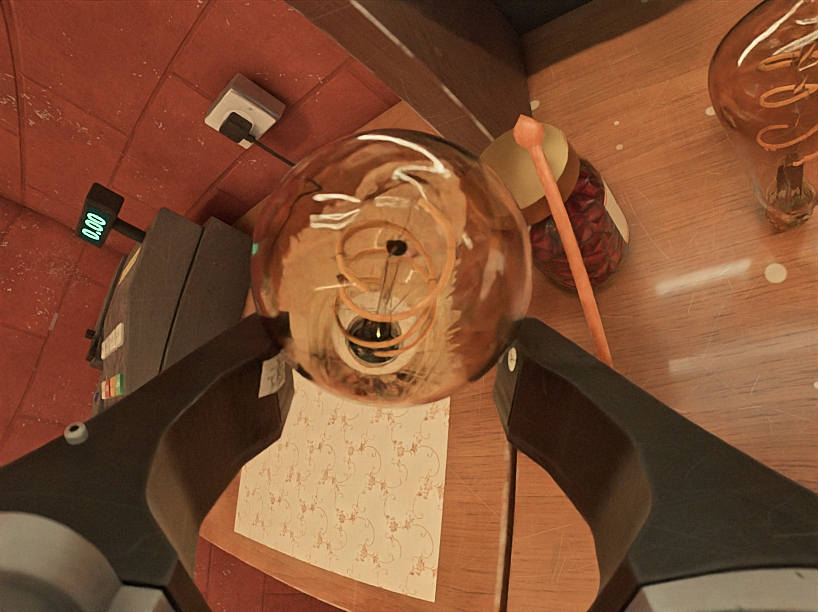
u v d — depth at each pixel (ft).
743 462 0.189
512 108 1.108
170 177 2.487
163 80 1.763
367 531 1.061
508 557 0.815
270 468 1.469
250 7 1.436
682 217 0.812
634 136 0.968
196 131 2.116
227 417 0.270
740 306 0.666
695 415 0.660
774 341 0.600
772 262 0.643
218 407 0.259
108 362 2.005
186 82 1.790
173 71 1.717
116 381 1.710
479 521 0.871
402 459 1.084
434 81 0.805
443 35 0.891
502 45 1.240
